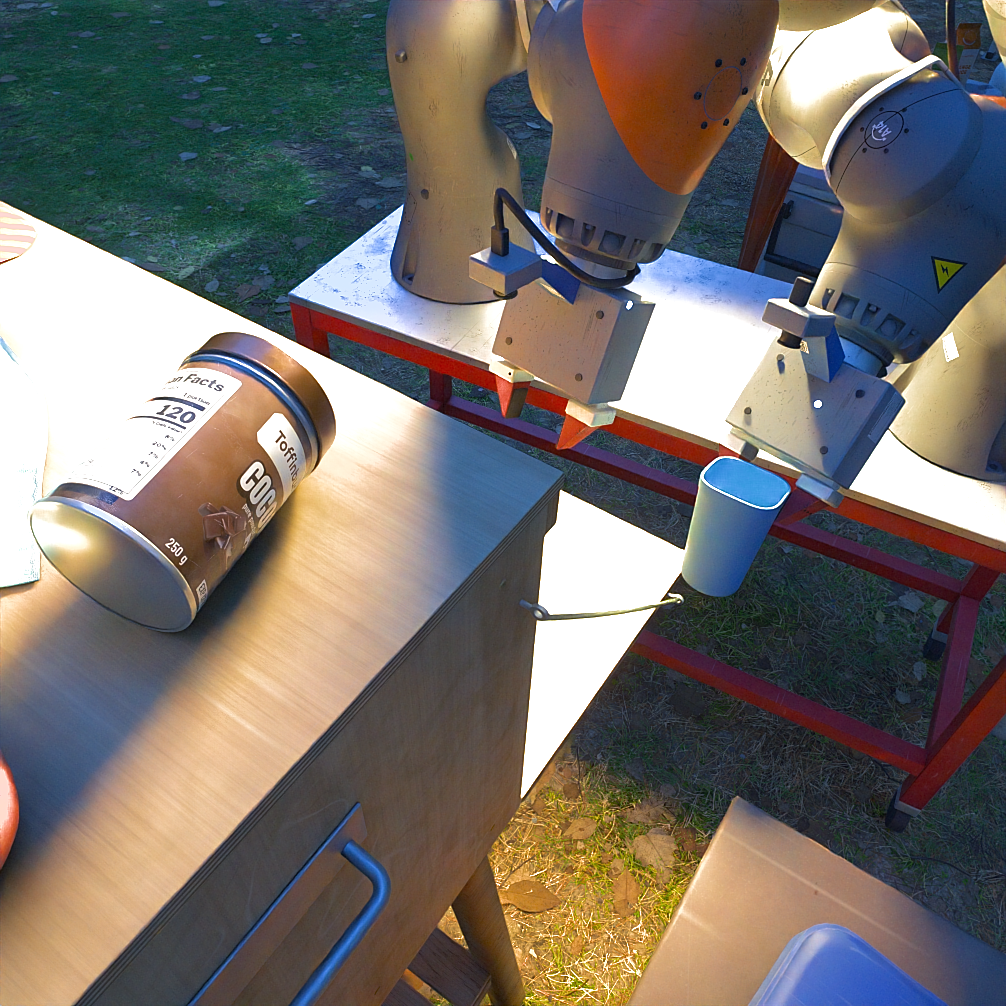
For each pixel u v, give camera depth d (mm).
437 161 1203
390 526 461
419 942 685
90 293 604
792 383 678
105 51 3861
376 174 3117
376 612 422
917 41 699
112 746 370
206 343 434
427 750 501
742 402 701
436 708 483
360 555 447
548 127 3426
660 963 547
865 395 641
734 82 551
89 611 418
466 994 1092
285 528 458
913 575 1619
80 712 381
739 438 706
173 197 2960
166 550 360
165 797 355
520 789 752
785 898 576
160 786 358
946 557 1924
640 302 627
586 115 565
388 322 1294
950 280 619
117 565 374
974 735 1252
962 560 1920
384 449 502
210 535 378
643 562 968
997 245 612
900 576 1633
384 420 520
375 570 440
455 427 517
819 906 573
